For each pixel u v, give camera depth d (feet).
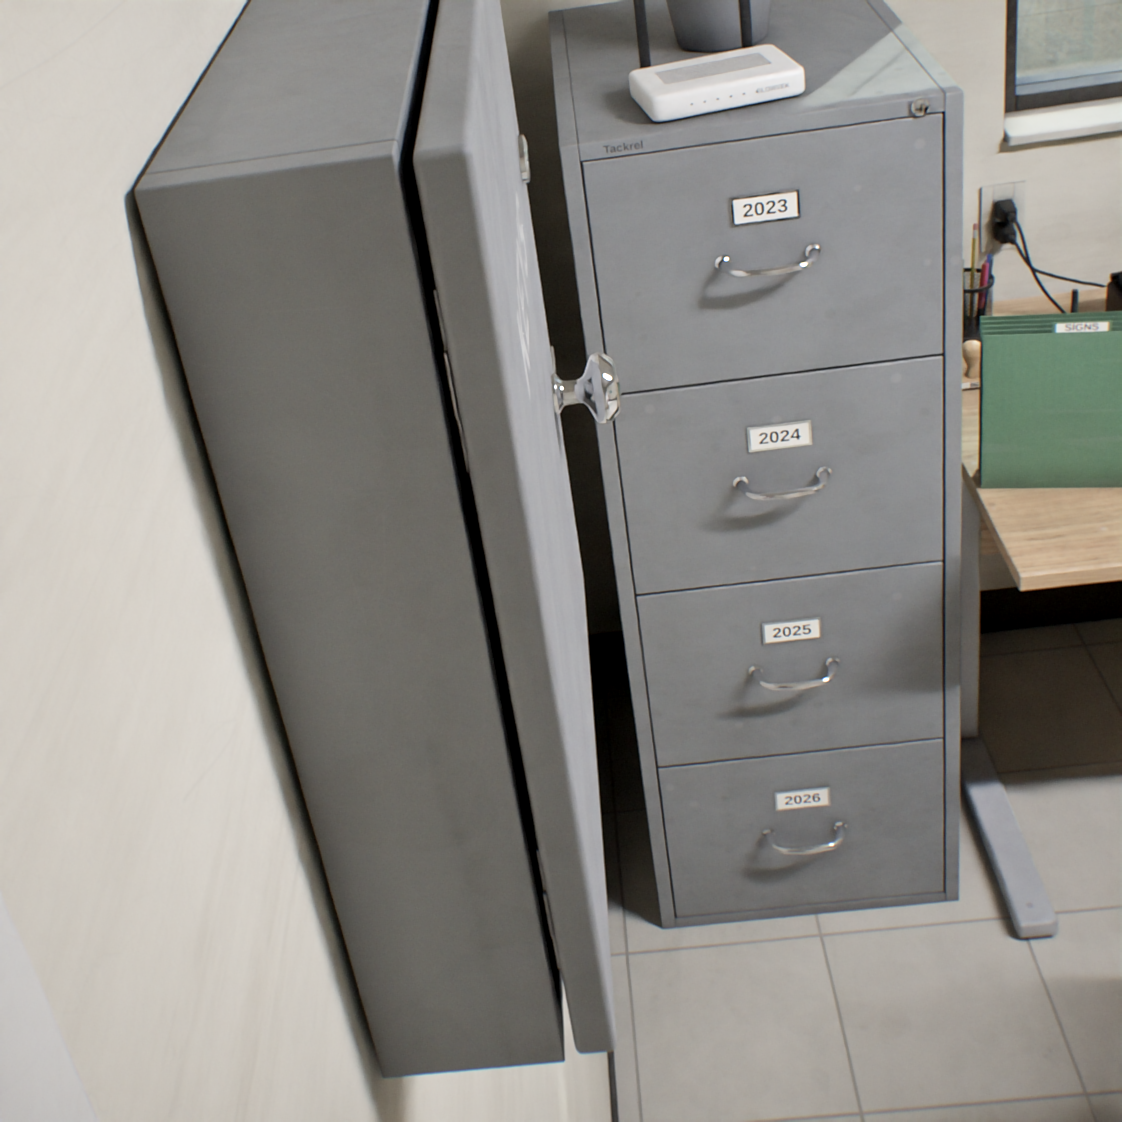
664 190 5.751
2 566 0.936
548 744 1.567
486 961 1.725
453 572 1.457
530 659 1.512
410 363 1.345
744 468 6.361
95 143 1.216
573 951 1.720
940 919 7.531
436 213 1.277
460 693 1.531
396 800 1.604
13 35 1.066
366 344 1.336
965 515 7.681
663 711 7.018
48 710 0.979
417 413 1.370
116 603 1.132
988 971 7.223
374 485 1.409
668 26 6.891
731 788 7.250
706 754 7.145
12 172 1.032
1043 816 8.017
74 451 1.084
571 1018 1.780
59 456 1.054
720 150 5.671
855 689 6.944
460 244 1.291
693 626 6.773
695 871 7.525
